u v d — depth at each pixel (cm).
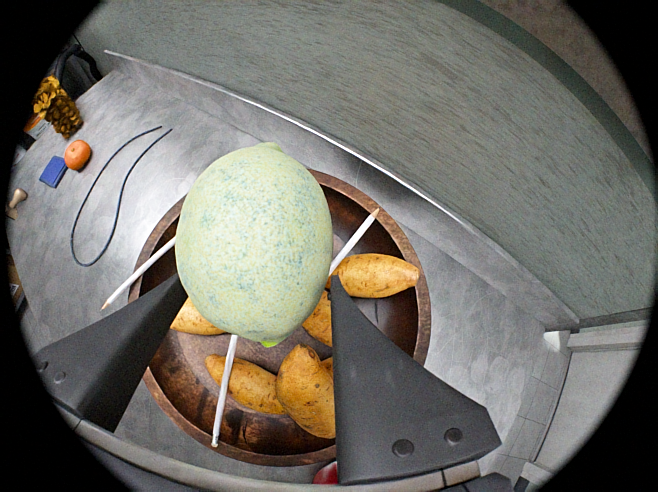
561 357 115.0
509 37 9.8
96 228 27.6
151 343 7.0
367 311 28.6
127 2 20.0
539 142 14.5
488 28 10.3
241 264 7.7
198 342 24.3
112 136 34.6
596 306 20.9
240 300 7.8
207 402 20.7
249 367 20.7
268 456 16.6
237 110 33.4
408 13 12.6
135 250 27.9
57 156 29.7
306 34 18.5
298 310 9.1
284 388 16.0
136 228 29.1
